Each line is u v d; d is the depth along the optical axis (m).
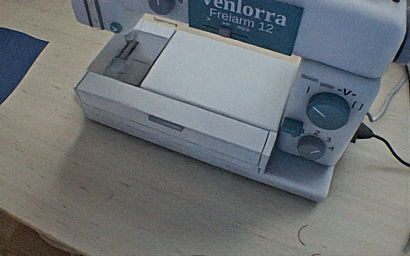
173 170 0.553
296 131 0.444
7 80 0.655
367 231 0.496
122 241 0.489
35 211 0.510
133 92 0.530
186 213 0.514
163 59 0.568
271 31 0.377
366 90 0.378
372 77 0.373
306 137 0.470
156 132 0.539
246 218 0.510
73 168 0.552
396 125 0.604
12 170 0.547
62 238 0.488
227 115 0.509
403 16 0.332
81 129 0.594
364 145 0.580
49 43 0.712
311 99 0.411
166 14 0.419
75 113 0.612
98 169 0.552
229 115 0.508
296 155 0.520
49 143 0.577
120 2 0.431
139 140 0.583
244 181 0.544
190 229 0.501
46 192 0.528
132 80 0.543
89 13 0.452
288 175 0.512
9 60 0.685
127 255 0.478
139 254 0.479
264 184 0.541
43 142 0.578
